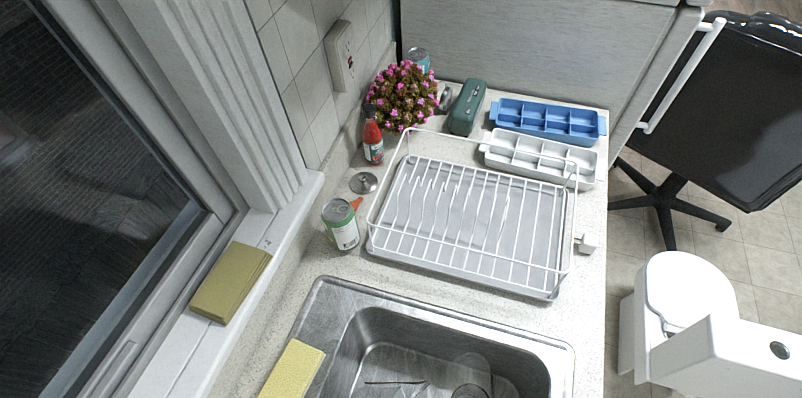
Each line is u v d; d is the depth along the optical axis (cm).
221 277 60.9
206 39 44.5
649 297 133.9
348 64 77.2
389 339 86.6
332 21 72.8
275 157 63.6
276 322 73.4
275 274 71.6
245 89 52.7
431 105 94.2
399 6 110.1
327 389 69.4
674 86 100.5
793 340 94.1
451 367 85.2
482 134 101.1
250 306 61.0
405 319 74.7
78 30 38.0
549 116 104.2
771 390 98.6
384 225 85.0
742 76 109.7
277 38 57.8
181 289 60.1
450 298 75.8
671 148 143.4
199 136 55.0
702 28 87.8
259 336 71.2
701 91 121.6
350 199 89.6
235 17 46.5
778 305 168.1
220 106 50.7
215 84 47.9
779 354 92.2
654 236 188.2
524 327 72.4
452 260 80.0
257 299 62.5
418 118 91.1
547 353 69.5
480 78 110.9
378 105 89.8
